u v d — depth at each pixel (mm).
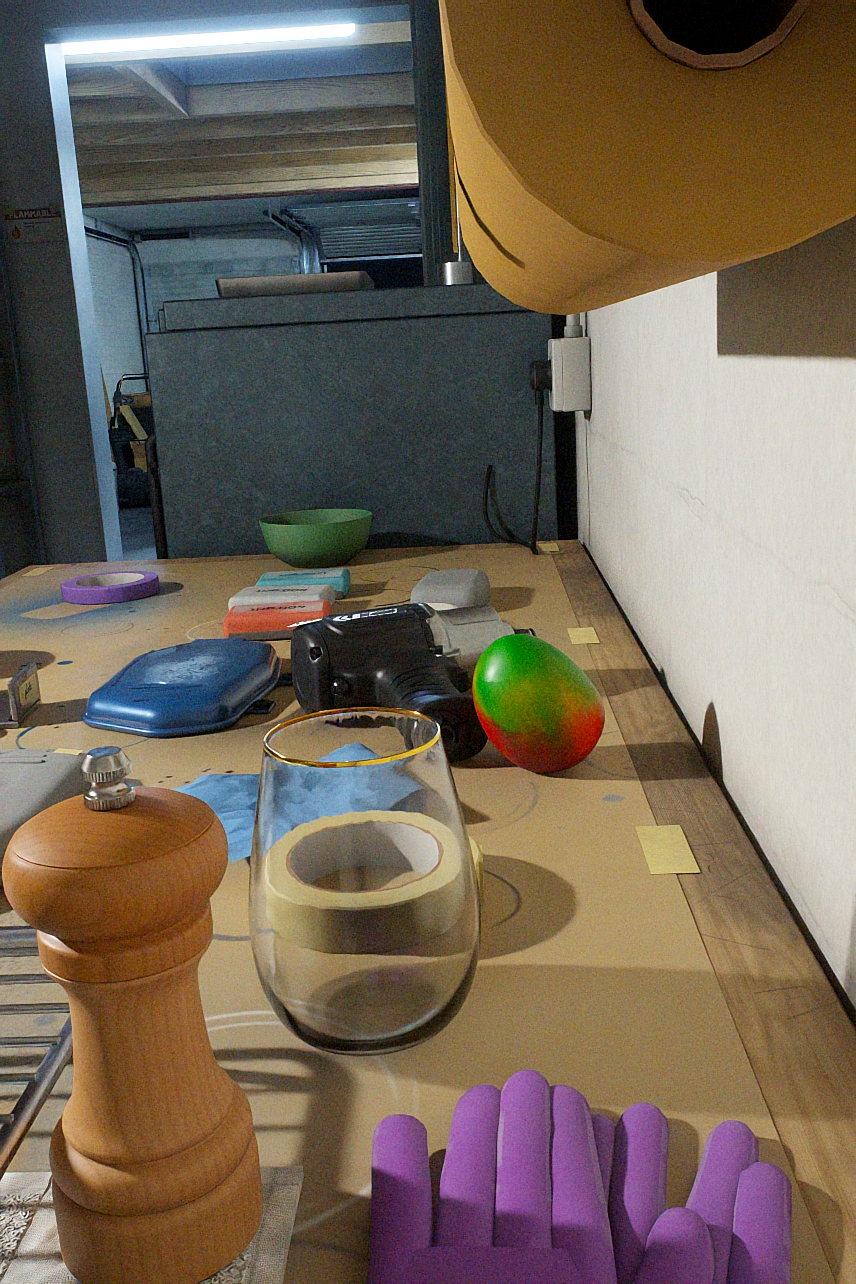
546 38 248
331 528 1441
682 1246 327
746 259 277
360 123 6705
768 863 602
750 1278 323
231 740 827
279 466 1637
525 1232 336
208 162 7934
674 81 249
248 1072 440
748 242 256
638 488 1027
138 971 313
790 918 534
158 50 4959
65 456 3435
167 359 1607
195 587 1401
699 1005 468
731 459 648
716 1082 419
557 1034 453
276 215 11857
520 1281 319
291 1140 400
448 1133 399
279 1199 366
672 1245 327
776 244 256
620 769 730
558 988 486
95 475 3442
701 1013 462
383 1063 441
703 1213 347
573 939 525
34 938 455
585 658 991
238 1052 453
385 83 6087
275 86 6107
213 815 332
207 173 8527
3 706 922
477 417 1612
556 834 638
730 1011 463
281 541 1457
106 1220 326
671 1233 331
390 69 6053
